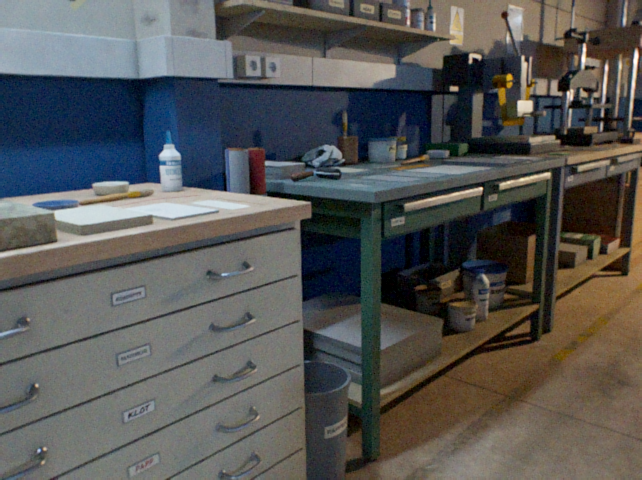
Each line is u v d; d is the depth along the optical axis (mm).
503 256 3131
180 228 1140
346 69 2598
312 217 1906
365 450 1850
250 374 1292
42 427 999
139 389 1134
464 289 2762
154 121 1890
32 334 966
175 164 1648
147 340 1133
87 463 1074
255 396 1375
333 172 1895
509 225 3491
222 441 1315
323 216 1870
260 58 2192
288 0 2064
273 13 2072
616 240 3795
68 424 1034
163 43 1732
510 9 3827
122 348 1095
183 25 1801
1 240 930
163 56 1743
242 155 1702
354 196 1655
